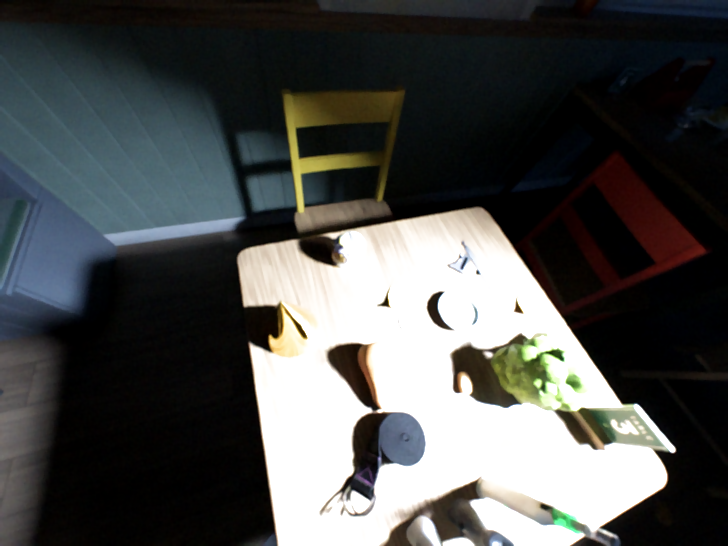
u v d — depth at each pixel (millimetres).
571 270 1065
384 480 424
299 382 477
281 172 1249
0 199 936
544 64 1126
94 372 1092
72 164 971
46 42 692
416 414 476
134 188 1120
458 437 466
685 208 982
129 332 1181
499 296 616
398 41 906
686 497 1133
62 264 1019
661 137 1069
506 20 940
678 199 994
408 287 598
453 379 513
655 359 1431
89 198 1105
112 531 882
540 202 1931
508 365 469
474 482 438
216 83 872
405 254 641
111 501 916
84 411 1026
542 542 411
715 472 1195
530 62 1104
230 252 1432
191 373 1133
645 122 1114
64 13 657
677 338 1512
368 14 820
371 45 895
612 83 1262
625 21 1010
